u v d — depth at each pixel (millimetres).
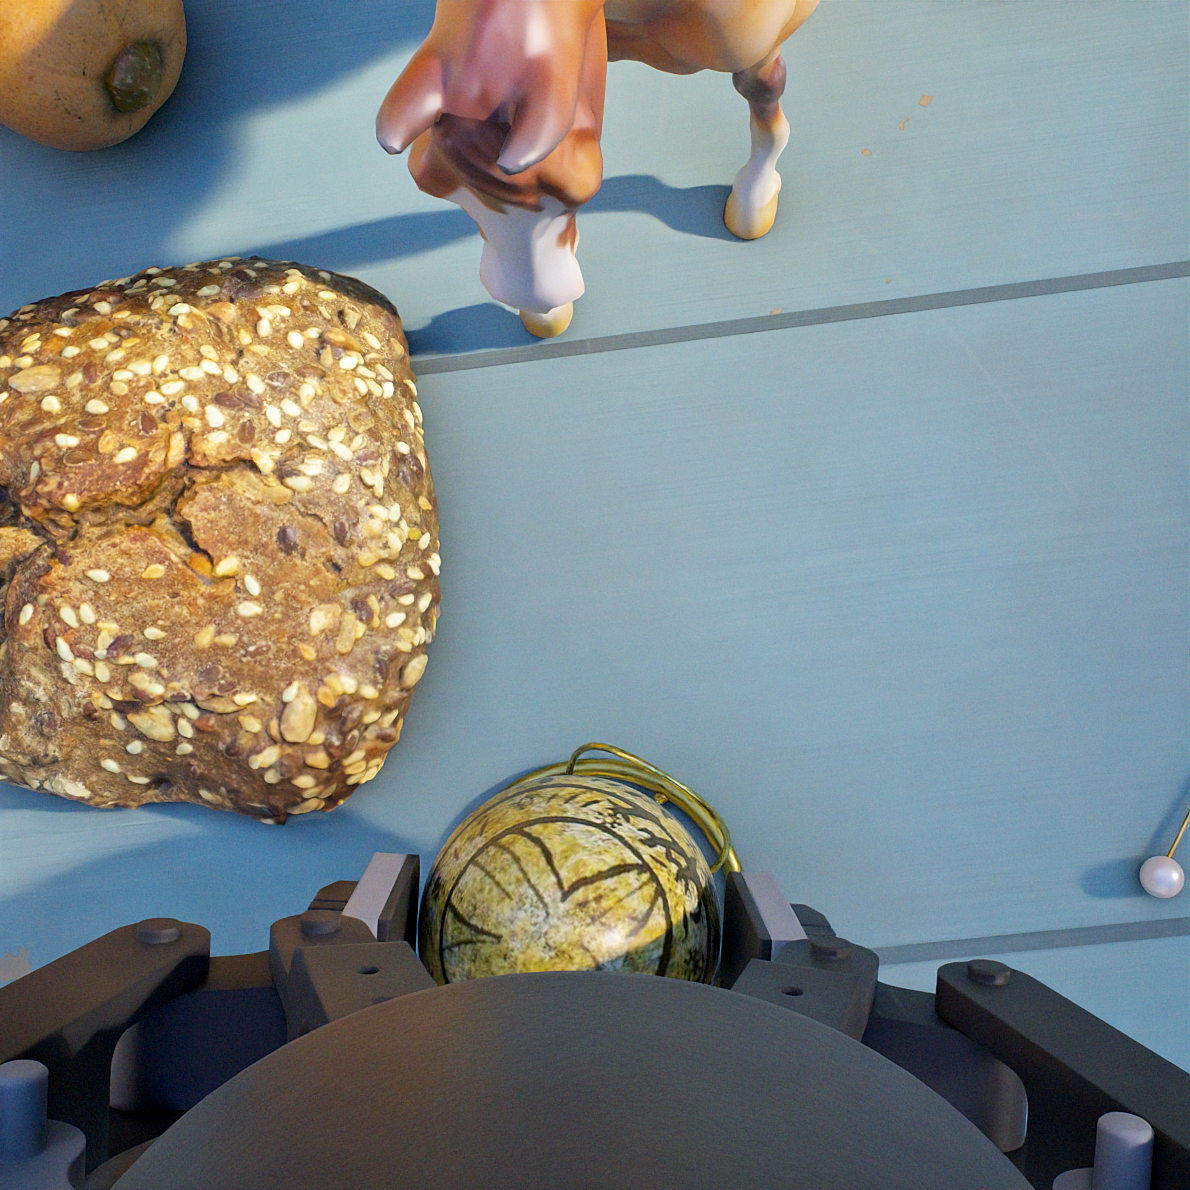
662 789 259
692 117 288
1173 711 257
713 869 230
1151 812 254
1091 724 258
